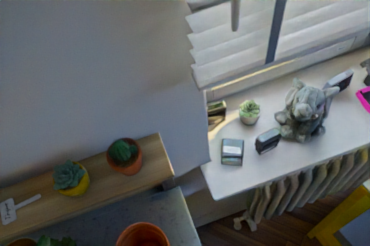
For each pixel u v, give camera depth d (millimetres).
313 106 965
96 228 1055
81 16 509
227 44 605
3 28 485
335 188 1561
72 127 736
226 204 1689
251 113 1137
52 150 786
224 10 537
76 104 676
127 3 516
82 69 601
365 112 1151
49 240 778
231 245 1765
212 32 573
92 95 669
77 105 680
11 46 514
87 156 860
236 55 644
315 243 1706
